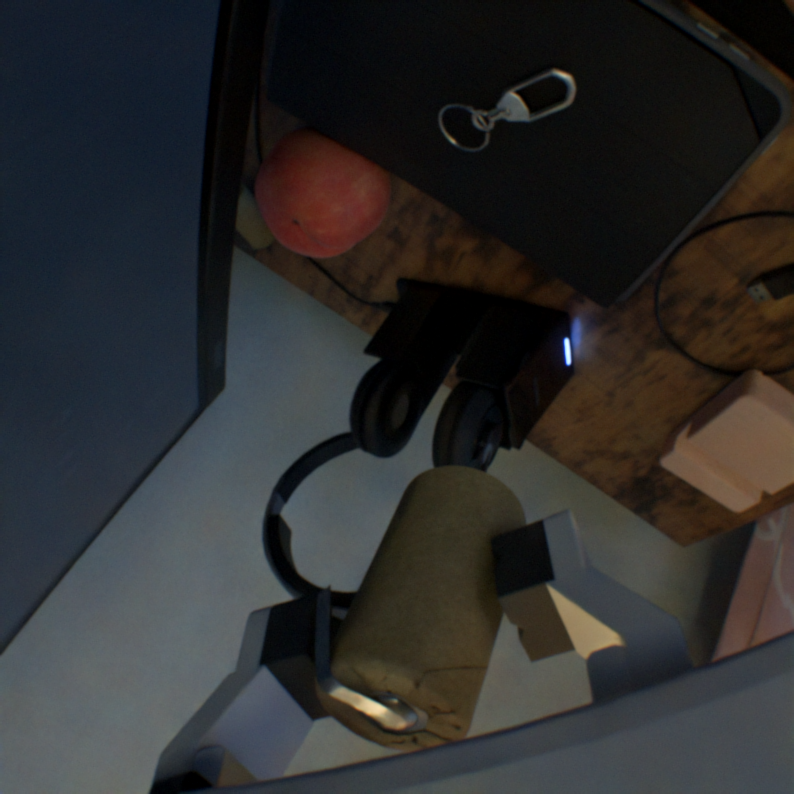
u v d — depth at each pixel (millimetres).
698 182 325
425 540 128
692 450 507
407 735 115
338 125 418
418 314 523
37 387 252
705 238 389
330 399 699
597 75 310
